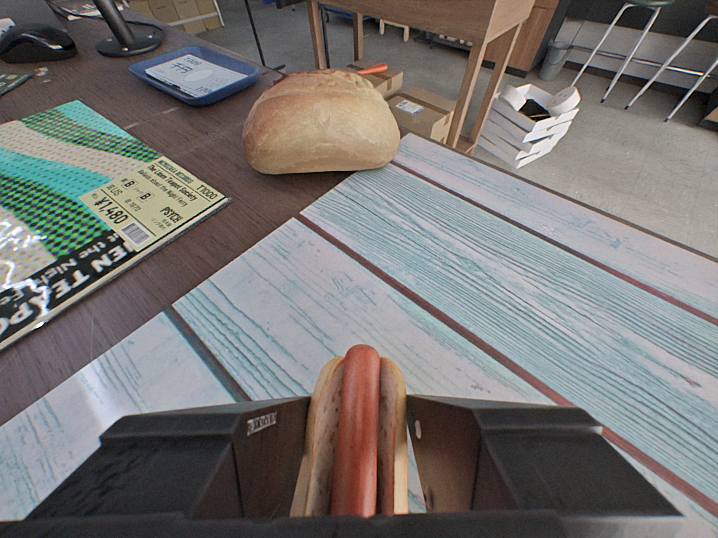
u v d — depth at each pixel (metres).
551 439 0.052
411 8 1.091
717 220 1.458
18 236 0.217
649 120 2.046
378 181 0.261
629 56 1.966
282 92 0.207
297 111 0.201
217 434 0.051
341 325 0.178
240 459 0.054
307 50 2.863
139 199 0.242
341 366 0.133
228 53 0.450
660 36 2.134
